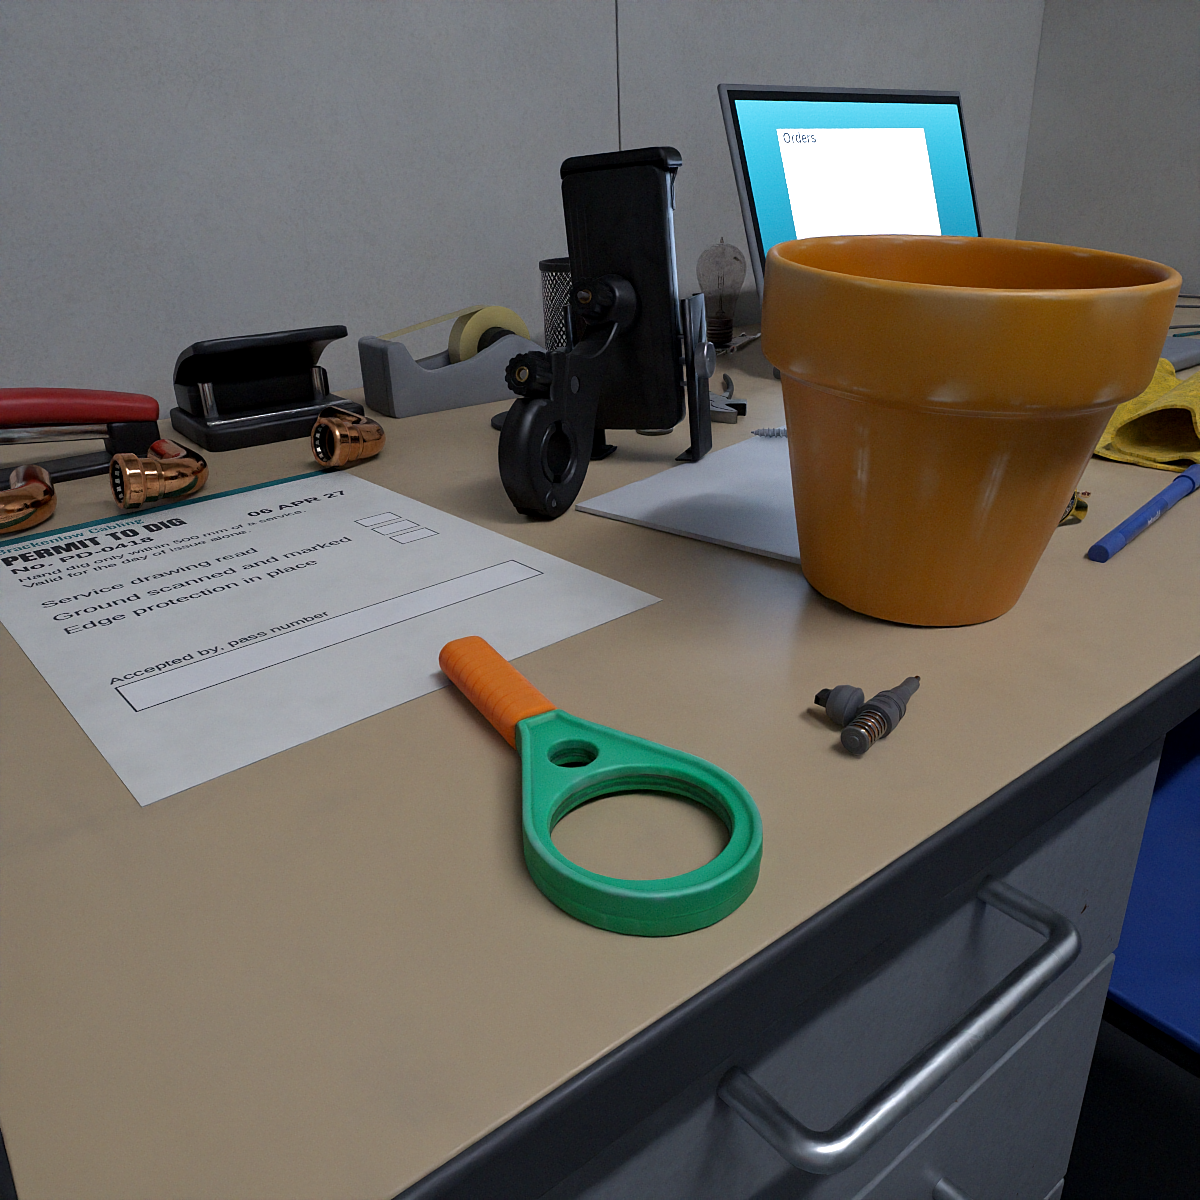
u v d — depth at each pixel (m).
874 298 0.307
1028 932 0.395
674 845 0.259
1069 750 0.297
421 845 0.262
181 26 0.705
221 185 0.752
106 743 0.315
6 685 0.356
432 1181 0.176
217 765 0.301
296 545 0.483
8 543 0.500
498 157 0.886
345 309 0.841
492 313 0.776
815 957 0.235
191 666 0.364
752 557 0.449
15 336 0.698
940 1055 0.283
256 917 0.239
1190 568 0.420
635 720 0.319
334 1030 0.206
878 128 0.891
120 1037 0.206
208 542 0.492
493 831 0.267
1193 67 1.192
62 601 0.427
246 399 0.711
